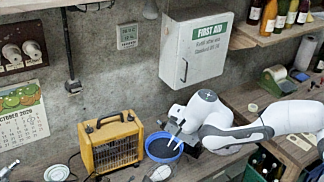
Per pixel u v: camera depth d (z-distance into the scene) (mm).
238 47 1683
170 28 1337
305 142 1664
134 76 1453
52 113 1289
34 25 1035
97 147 1224
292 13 1626
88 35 1198
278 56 2158
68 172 1313
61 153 1417
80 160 1399
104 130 1249
